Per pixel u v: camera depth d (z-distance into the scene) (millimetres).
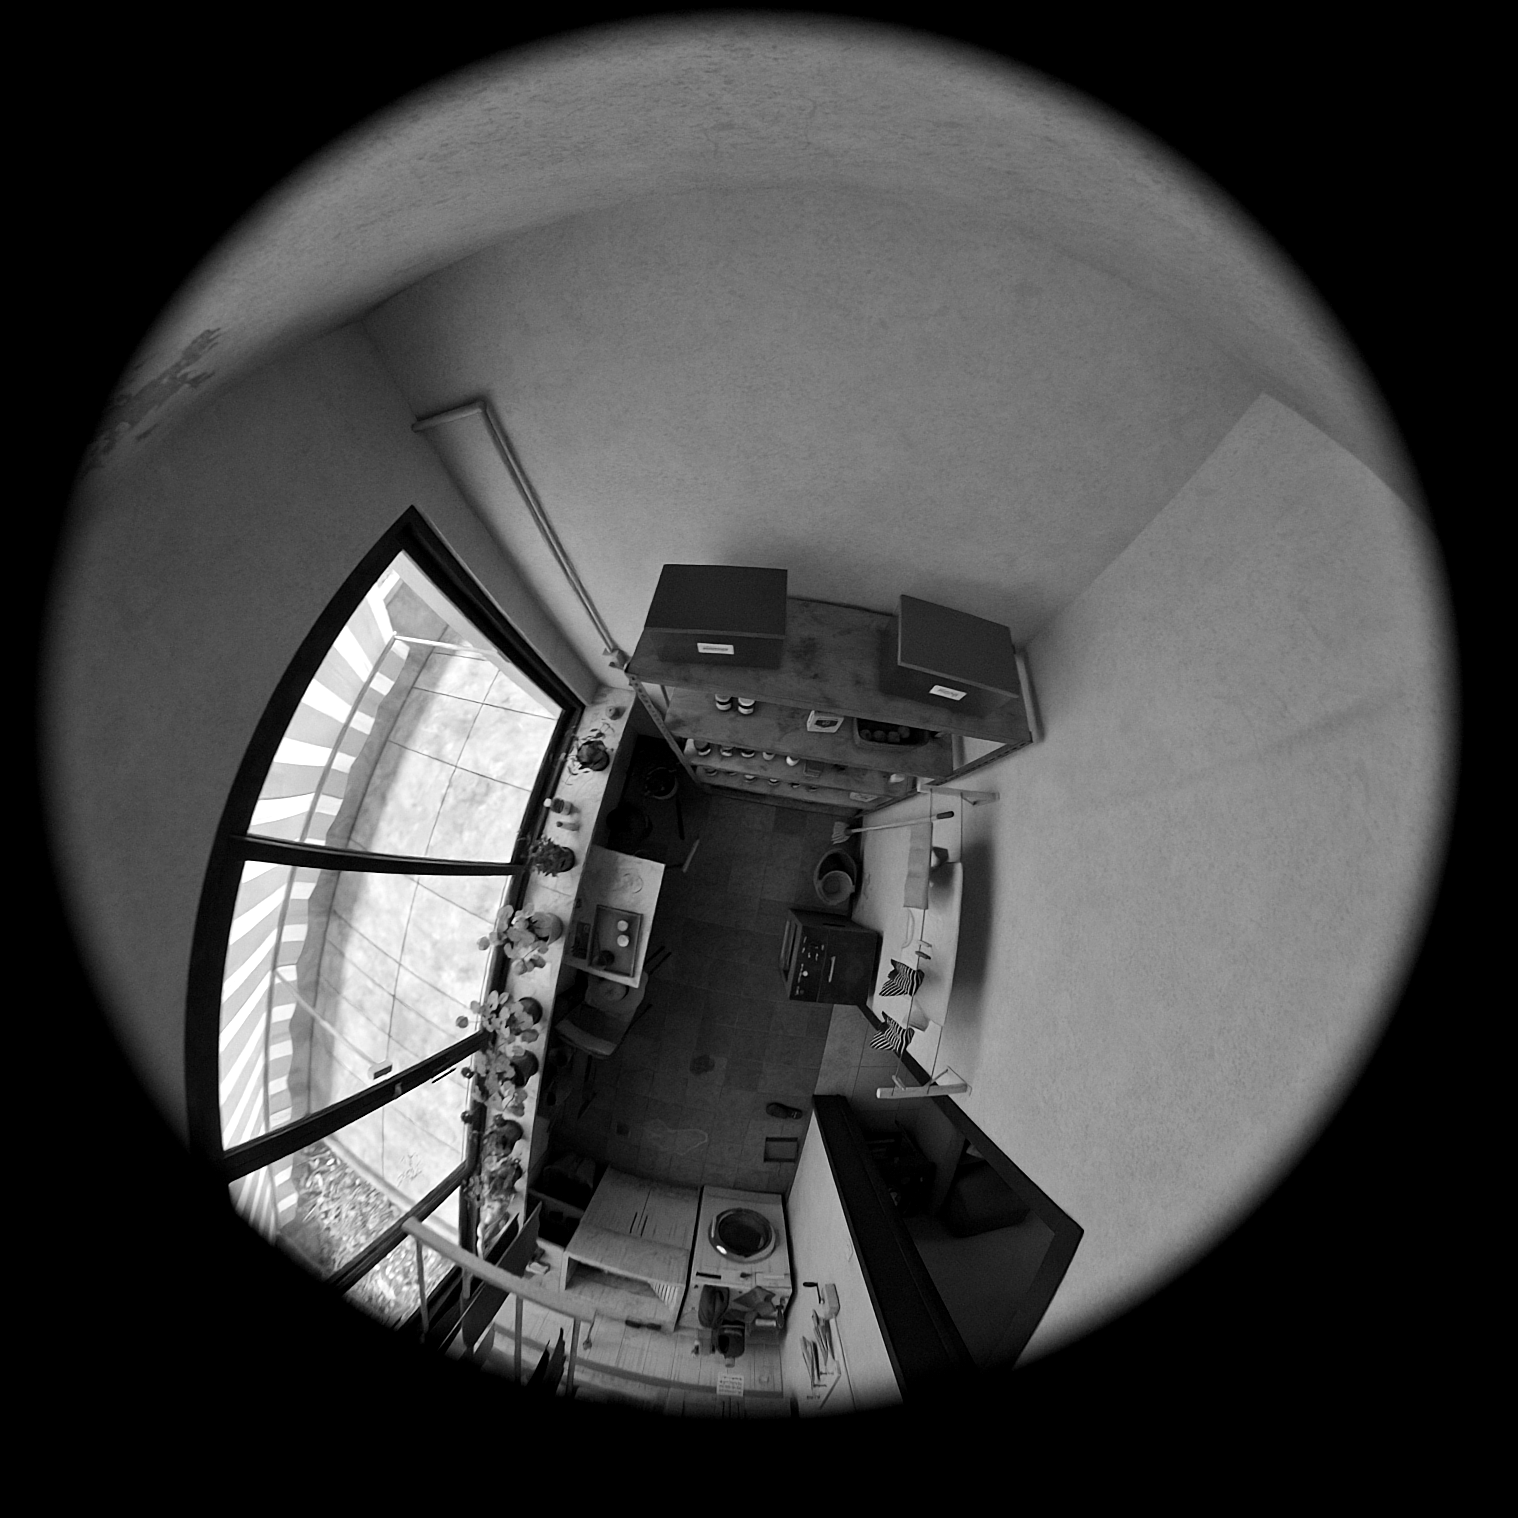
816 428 558
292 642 409
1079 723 699
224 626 258
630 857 1757
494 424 576
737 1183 1312
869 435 547
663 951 2143
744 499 749
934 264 245
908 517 697
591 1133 1459
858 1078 1708
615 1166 1335
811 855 2445
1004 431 452
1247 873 222
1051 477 491
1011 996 654
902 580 879
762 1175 1348
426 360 396
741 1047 1844
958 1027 796
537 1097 1003
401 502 588
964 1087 621
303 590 410
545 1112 1264
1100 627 643
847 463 615
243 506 234
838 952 1552
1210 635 344
